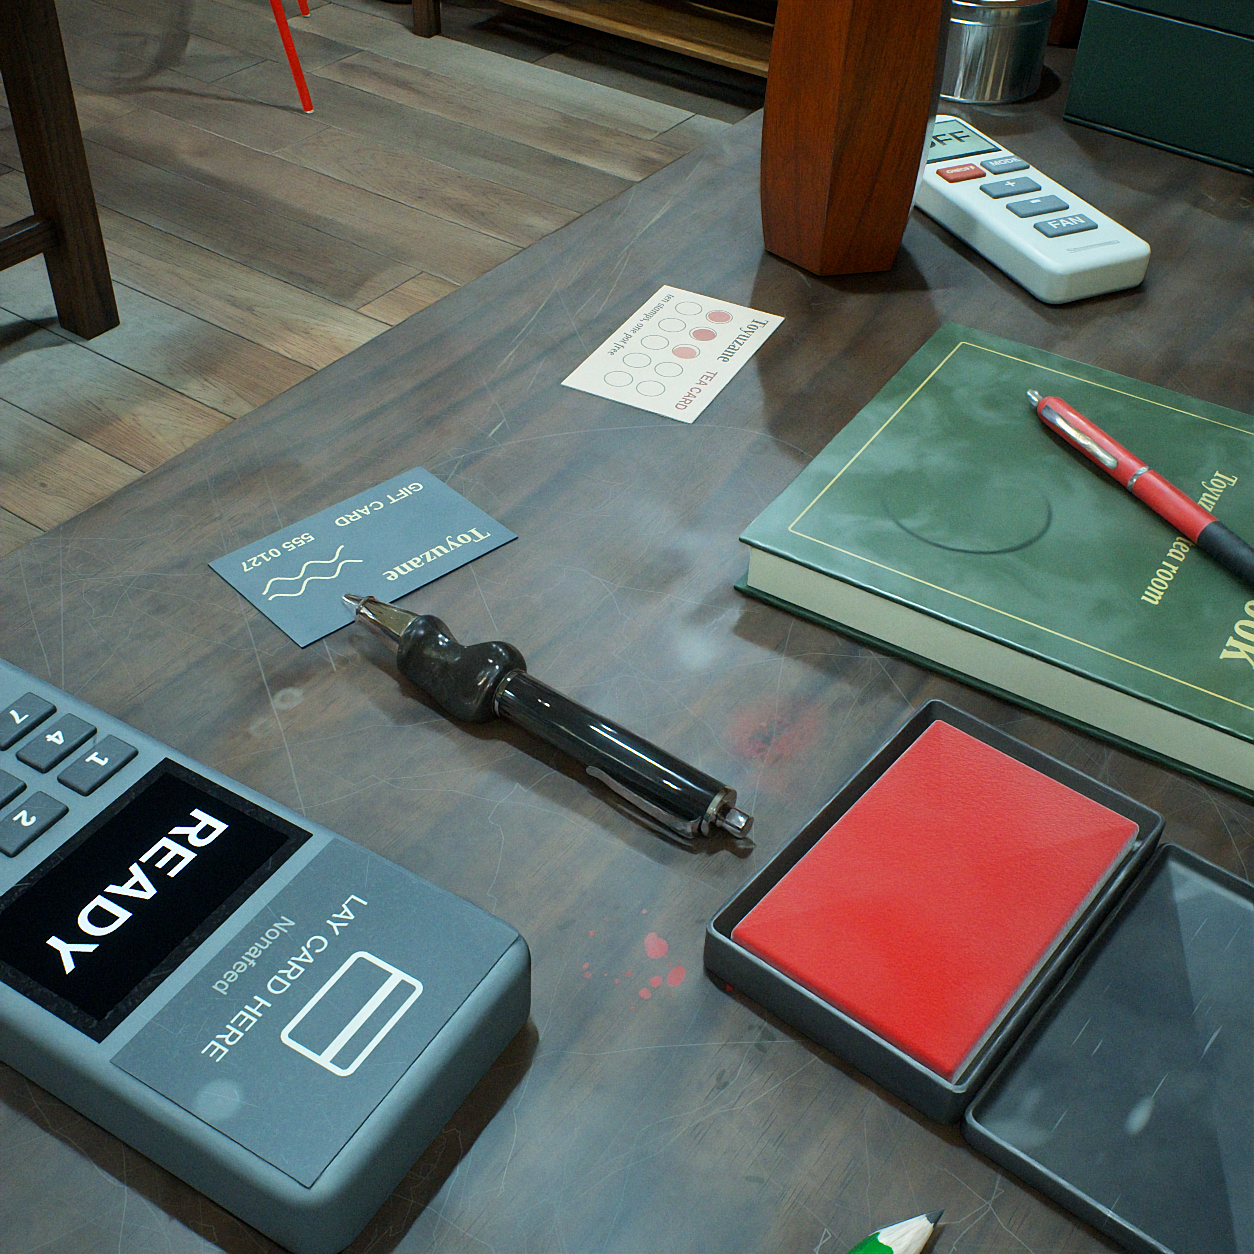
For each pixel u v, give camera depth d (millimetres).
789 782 433
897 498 501
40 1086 354
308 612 482
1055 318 638
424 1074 326
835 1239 331
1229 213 718
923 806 409
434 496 530
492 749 440
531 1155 344
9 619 476
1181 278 668
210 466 541
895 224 645
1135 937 391
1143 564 478
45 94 1922
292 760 434
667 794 413
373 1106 318
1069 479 512
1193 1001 377
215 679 458
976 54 792
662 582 499
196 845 369
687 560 508
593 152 2656
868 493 502
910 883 389
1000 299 649
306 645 470
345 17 3117
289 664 464
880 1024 357
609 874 406
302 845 371
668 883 404
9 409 2002
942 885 388
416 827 417
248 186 2518
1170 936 392
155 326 2171
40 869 363
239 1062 325
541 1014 372
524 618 484
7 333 2146
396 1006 337
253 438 555
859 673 469
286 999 337
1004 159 706
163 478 535
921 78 603
